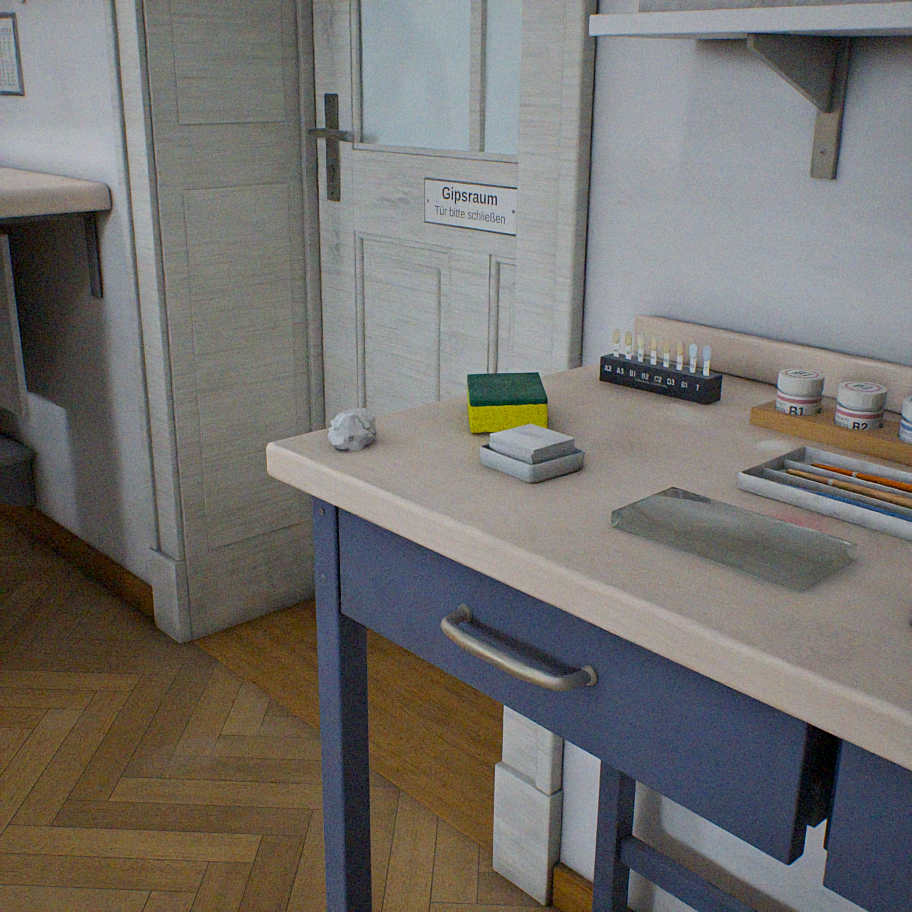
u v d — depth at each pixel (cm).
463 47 196.7
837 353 111.6
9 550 287.7
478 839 180.0
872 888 64.9
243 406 235.8
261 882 170.7
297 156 229.9
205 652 238.0
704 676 70.9
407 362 225.1
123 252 227.9
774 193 116.1
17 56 243.9
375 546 94.9
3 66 250.4
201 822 184.2
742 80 116.0
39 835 180.8
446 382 218.8
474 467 92.3
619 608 70.4
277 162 227.1
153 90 205.8
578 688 79.9
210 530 238.0
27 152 252.3
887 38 104.0
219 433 233.5
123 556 260.9
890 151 106.1
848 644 64.0
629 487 88.1
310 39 223.7
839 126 108.9
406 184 213.0
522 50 135.1
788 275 116.9
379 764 199.3
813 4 93.6
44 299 262.9
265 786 193.6
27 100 246.3
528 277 142.5
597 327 137.9
